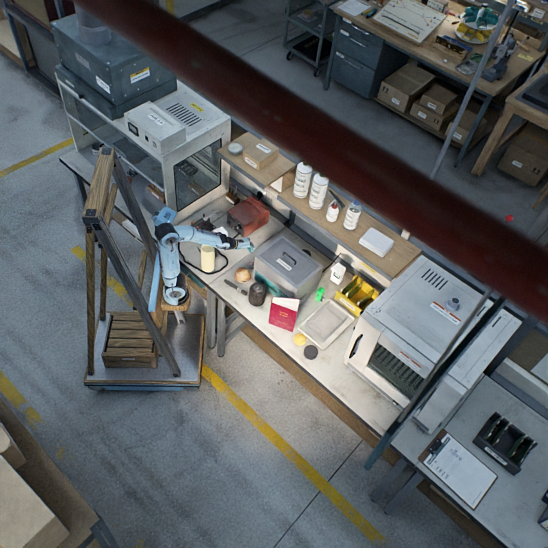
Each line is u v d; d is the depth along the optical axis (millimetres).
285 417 3750
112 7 407
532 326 2737
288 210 3588
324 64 6419
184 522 3309
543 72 4982
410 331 2525
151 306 3027
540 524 2612
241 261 3398
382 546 3331
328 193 3177
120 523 3280
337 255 3490
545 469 2778
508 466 2726
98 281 4295
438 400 2502
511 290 290
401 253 2944
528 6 5006
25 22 5083
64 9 4921
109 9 409
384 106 6025
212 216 3607
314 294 3293
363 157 323
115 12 407
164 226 2764
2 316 4040
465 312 2619
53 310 4104
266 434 3667
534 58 5112
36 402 3674
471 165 5540
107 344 3612
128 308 4168
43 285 4230
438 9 5220
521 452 2798
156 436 3598
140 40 399
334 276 3342
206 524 3312
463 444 2811
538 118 4628
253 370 3942
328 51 6222
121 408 3692
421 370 2463
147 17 394
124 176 2805
